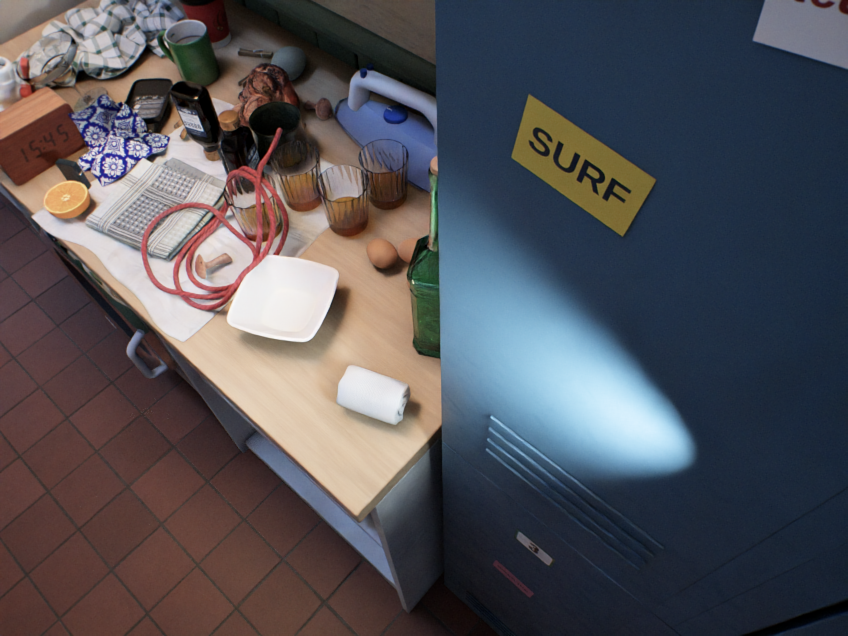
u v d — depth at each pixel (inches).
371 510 32.70
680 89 10.11
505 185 14.72
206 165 44.69
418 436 33.43
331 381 35.31
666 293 13.41
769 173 10.01
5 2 53.13
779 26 8.48
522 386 20.99
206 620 61.82
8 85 45.26
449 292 20.15
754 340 12.57
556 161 13.05
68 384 76.20
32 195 43.65
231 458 70.67
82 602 62.99
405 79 46.20
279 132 41.01
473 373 23.02
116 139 43.60
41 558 65.37
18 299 83.19
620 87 10.85
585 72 11.13
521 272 16.63
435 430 33.60
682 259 12.47
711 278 12.28
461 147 14.90
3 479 70.04
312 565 64.32
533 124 12.80
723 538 18.52
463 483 33.23
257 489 68.71
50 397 75.45
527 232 15.32
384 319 37.40
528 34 11.43
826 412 12.50
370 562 62.44
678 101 10.27
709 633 23.93
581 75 11.23
